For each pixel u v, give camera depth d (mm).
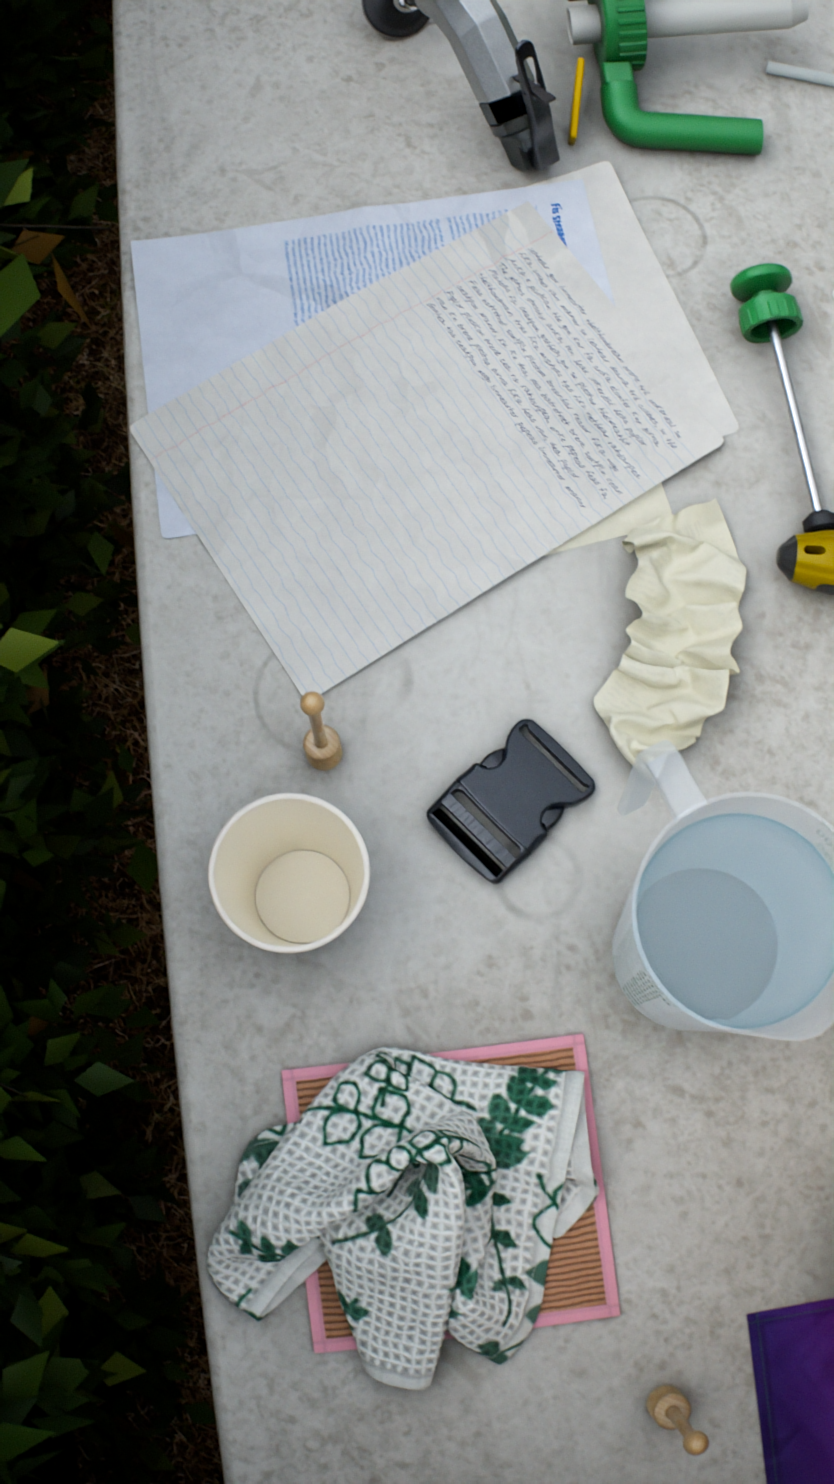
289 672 854
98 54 1454
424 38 983
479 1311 725
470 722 845
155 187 949
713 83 970
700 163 951
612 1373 743
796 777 834
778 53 978
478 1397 741
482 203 941
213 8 994
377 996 802
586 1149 758
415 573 869
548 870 821
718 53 978
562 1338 749
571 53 978
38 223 1584
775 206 941
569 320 914
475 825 816
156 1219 1284
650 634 849
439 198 942
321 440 893
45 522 1375
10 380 1250
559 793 821
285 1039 796
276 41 984
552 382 902
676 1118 782
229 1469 731
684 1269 758
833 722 842
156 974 1542
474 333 912
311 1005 801
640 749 824
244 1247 729
